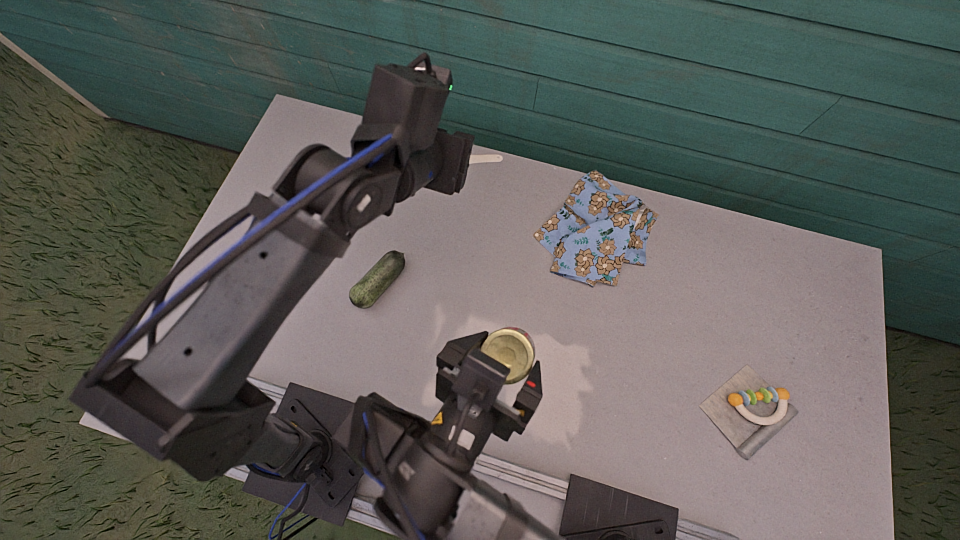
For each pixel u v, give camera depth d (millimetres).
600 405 756
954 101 713
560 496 677
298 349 786
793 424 747
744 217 893
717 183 1091
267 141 951
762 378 770
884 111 769
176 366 291
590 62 855
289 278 309
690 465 722
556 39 828
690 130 947
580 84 916
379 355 784
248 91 1336
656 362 784
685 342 797
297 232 308
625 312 817
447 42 914
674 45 767
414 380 768
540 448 730
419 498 285
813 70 735
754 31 702
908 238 1076
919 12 608
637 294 830
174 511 1358
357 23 938
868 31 651
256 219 316
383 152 320
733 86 810
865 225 1080
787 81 768
